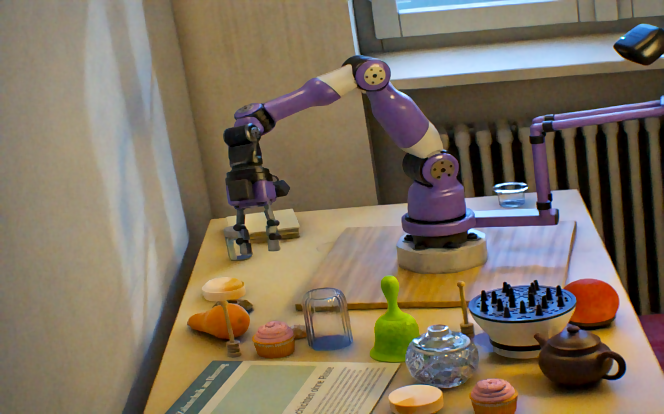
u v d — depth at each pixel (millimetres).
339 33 3169
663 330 2864
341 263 2620
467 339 2098
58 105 2032
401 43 3500
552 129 2444
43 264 1847
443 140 3318
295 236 2826
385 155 3487
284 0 3143
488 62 3263
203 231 3168
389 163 3495
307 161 3287
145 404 2338
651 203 3417
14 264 1719
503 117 3443
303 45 3182
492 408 1972
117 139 2400
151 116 2732
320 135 3262
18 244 1747
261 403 2095
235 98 3233
